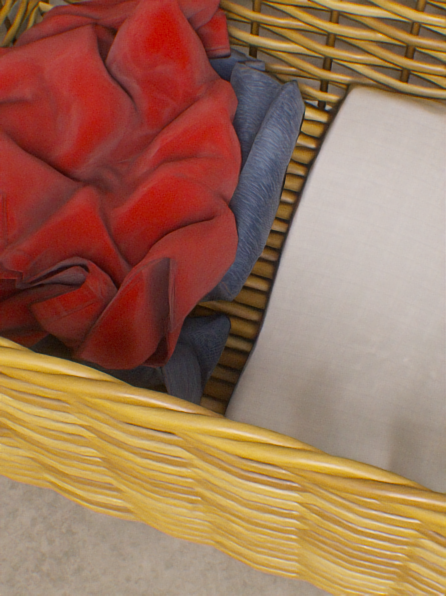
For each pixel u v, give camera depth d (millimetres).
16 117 769
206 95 774
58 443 652
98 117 773
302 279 785
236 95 850
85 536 811
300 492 572
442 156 816
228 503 641
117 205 754
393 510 528
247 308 862
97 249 730
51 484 790
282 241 877
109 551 808
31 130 775
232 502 639
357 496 528
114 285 710
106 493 745
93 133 772
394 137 820
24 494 821
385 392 738
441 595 662
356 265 781
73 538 811
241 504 622
